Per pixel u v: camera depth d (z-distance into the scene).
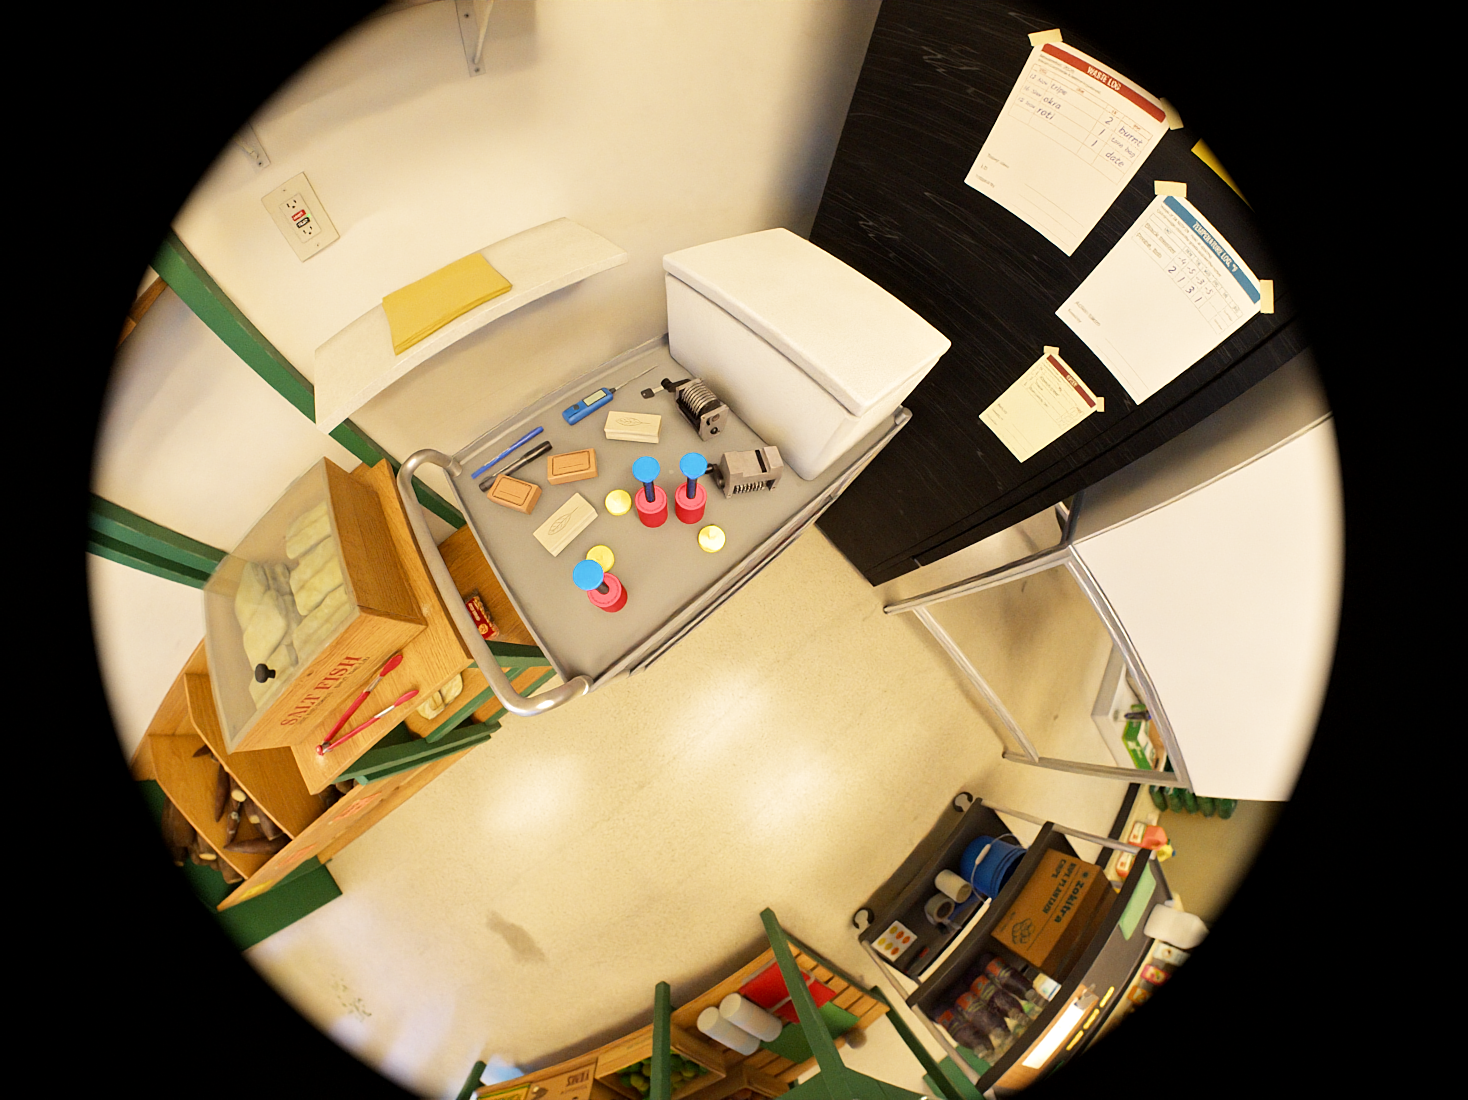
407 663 0.425
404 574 0.468
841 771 1.134
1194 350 0.202
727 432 0.572
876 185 0.442
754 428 0.567
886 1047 0.583
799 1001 0.474
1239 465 0.193
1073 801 1.091
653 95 0.344
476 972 0.637
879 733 1.196
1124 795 1.088
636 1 0.172
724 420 0.541
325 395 0.291
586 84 0.276
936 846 1.026
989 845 0.818
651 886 0.916
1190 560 0.316
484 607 0.813
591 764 1.062
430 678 0.425
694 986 0.751
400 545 0.488
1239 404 0.208
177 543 0.216
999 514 0.705
